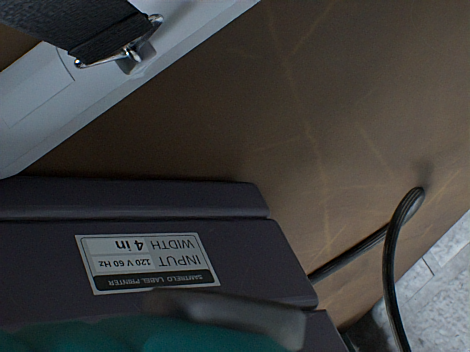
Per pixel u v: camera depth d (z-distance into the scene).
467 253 0.553
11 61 0.266
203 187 0.355
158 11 0.244
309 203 0.432
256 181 0.391
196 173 0.364
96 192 0.318
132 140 0.326
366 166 0.425
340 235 0.481
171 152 0.344
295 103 0.352
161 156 0.343
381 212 0.479
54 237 0.289
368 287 0.571
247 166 0.377
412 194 0.451
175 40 0.247
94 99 0.253
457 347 0.554
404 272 0.576
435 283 0.577
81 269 0.283
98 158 0.326
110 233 0.304
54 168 0.320
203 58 0.304
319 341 0.316
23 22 0.181
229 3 0.243
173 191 0.342
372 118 0.388
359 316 0.613
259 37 0.307
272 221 0.361
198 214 0.342
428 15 0.340
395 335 0.430
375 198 0.460
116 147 0.325
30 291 0.265
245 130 0.353
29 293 0.264
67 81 0.251
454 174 0.478
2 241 0.275
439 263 0.571
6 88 0.258
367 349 0.634
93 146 0.319
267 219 0.362
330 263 0.505
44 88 0.252
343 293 0.560
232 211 0.354
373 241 0.496
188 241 0.322
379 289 0.583
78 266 0.284
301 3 0.301
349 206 0.455
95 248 0.294
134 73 0.251
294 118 0.361
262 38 0.308
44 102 0.253
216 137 0.348
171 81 0.307
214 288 0.309
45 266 0.276
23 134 0.256
